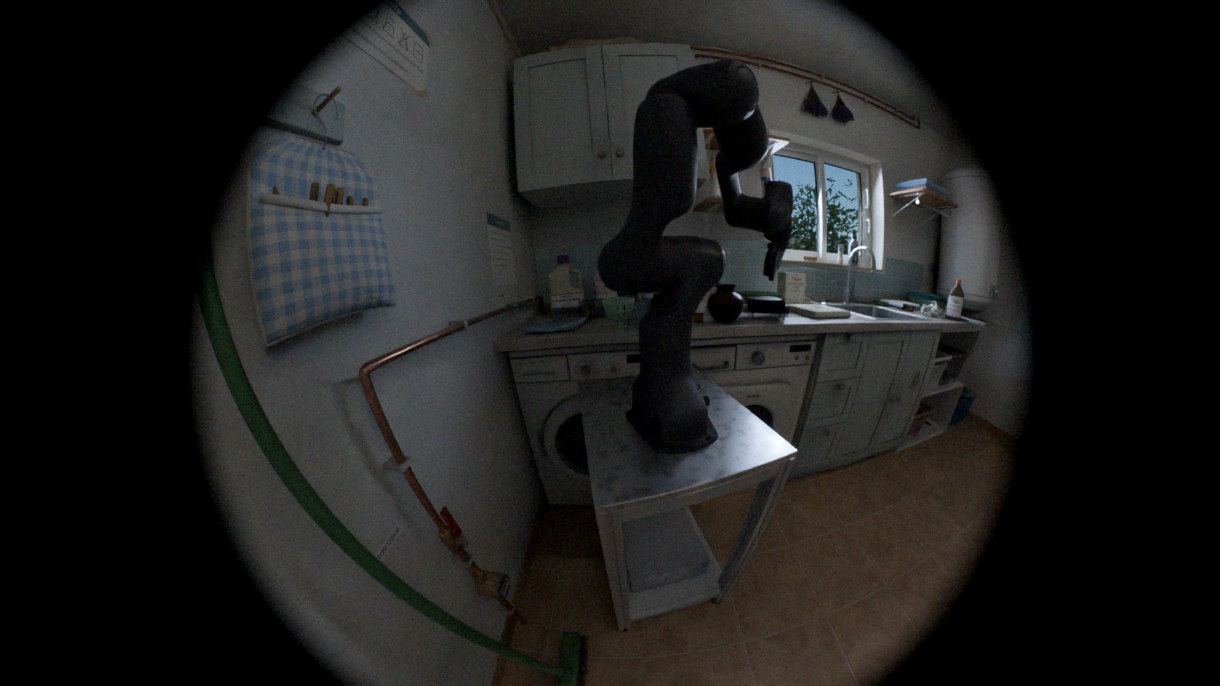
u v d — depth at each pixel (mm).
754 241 1218
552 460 989
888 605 394
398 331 408
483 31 472
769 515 454
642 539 739
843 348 815
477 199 686
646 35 773
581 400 665
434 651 281
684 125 281
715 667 439
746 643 487
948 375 895
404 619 259
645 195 359
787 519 913
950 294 754
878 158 936
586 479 1017
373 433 328
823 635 419
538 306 1343
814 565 671
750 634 512
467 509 561
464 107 519
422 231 459
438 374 529
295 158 131
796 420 958
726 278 1296
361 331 319
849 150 963
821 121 916
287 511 150
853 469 1062
